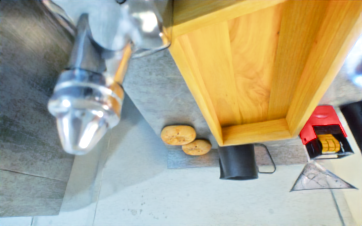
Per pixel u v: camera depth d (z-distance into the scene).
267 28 0.180
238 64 0.225
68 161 0.590
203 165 0.555
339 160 0.512
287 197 0.490
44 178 0.499
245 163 0.398
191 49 0.200
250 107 0.319
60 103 0.064
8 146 0.414
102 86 0.068
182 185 0.553
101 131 0.070
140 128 0.674
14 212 0.417
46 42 0.538
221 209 0.504
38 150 0.487
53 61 0.558
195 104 0.333
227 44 0.198
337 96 0.306
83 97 0.063
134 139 0.656
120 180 0.595
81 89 0.064
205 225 0.494
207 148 0.493
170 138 0.438
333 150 0.306
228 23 0.175
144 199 0.553
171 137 0.437
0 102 0.404
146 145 0.637
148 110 0.355
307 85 0.228
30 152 0.465
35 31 0.504
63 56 0.601
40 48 0.516
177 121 0.399
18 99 0.444
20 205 0.431
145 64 0.241
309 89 0.225
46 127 0.517
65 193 0.607
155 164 0.599
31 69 0.484
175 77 0.265
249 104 0.310
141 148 0.635
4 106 0.412
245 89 0.271
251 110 0.329
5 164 0.405
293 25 0.177
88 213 0.561
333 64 0.168
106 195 0.580
